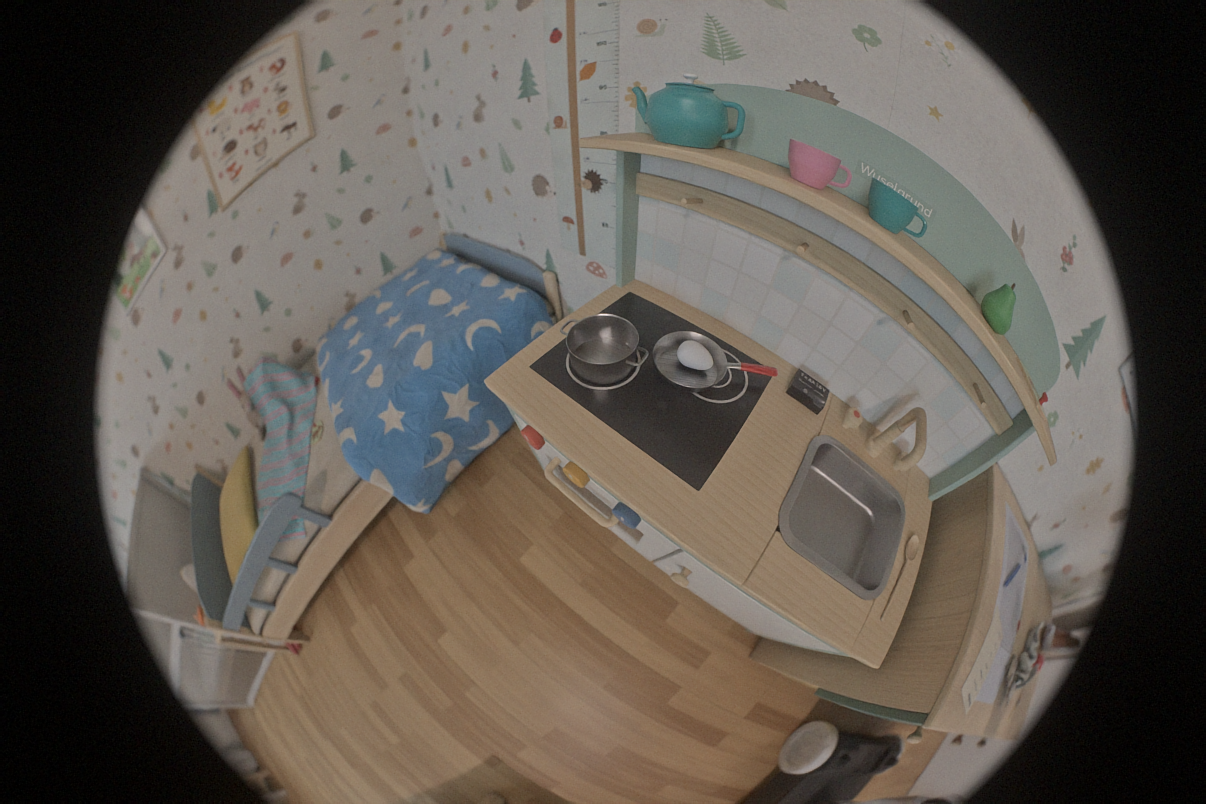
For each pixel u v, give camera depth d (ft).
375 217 2.335
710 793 1.026
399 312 2.479
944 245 0.463
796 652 1.464
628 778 1.263
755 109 0.618
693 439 1.232
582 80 0.885
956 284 0.451
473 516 2.685
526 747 1.450
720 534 1.037
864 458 1.177
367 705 1.302
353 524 1.918
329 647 1.591
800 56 0.291
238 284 1.014
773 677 1.816
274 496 1.518
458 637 2.044
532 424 1.285
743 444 1.229
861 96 0.291
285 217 1.196
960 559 0.619
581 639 2.130
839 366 1.244
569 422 1.283
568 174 1.552
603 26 0.489
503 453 3.044
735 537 1.028
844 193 0.675
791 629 1.115
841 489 1.289
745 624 1.841
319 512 1.568
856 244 0.793
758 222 1.017
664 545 1.447
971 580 0.459
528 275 2.629
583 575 2.439
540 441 1.399
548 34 0.585
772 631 1.438
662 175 1.147
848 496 1.268
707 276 1.461
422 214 2.871
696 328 1.577
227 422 1.436
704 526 1.055
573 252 2.138
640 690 1.866
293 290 1.874
